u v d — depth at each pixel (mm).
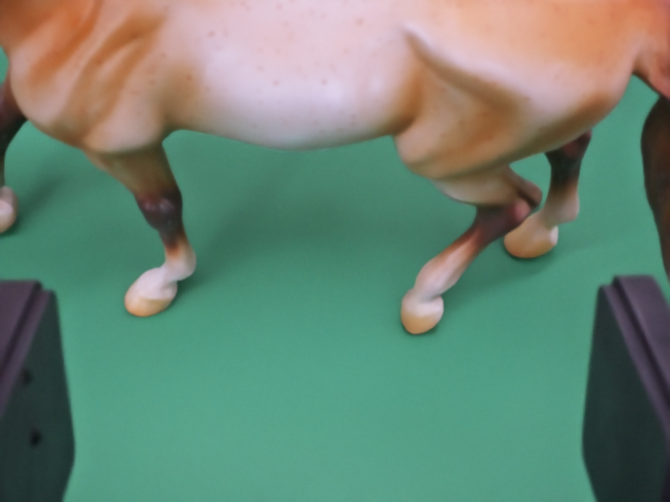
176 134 351
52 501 162
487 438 307
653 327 150
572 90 228
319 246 334
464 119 234
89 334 315
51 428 162
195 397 307
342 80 225
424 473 301
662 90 241
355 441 304
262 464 299
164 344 315
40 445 155
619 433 154
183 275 306
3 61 361
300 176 346
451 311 326
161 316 319
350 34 222
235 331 318
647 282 161
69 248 328
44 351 158
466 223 342
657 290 159
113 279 324
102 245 329
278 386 311
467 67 218
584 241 341
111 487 293
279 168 347
